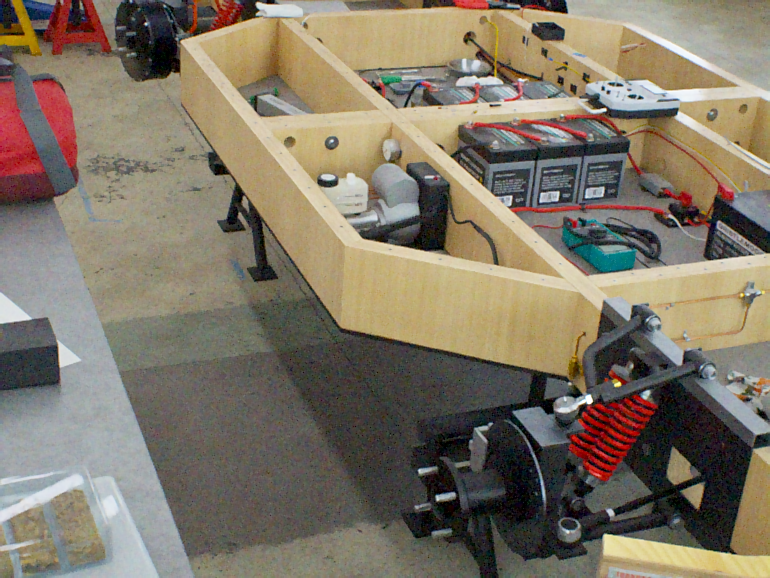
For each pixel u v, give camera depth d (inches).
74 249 158.01
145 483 58.82
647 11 290.99
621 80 131.82
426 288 94.01
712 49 264.85
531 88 135.61
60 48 230.21
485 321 93.67
